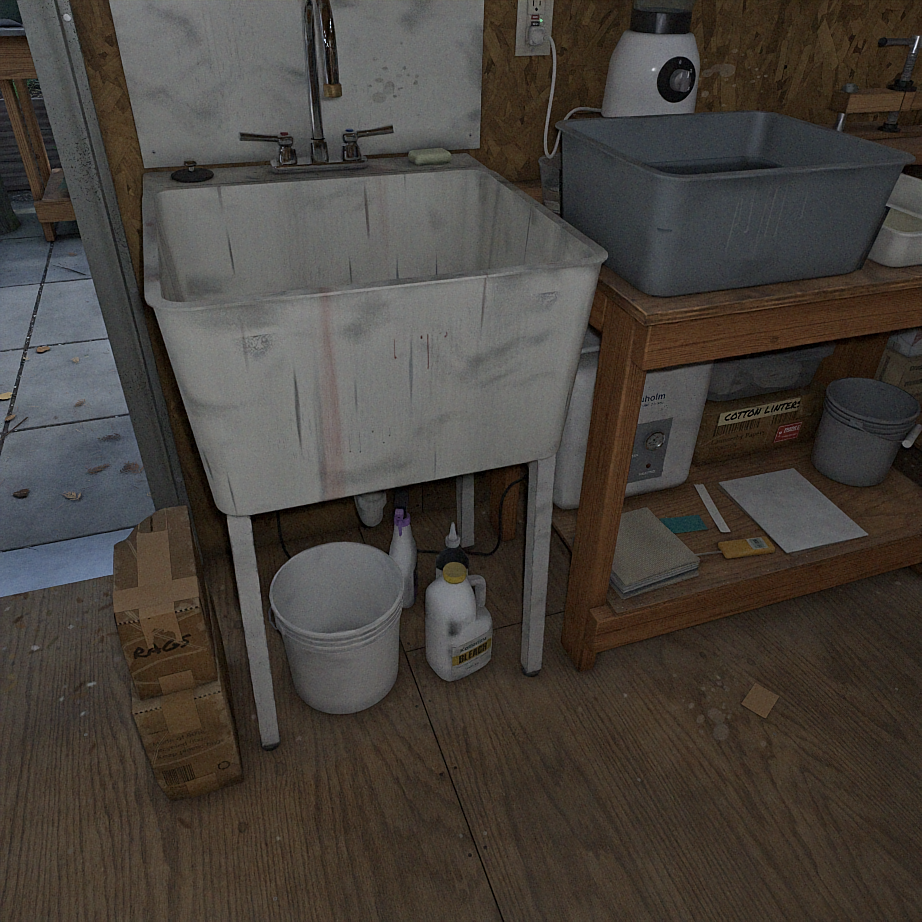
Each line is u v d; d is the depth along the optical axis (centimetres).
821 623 167.2
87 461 210.1
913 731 145.0
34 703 145.2
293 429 100.2
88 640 158.1
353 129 137.5
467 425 109.9
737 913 117.2
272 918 115.0
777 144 128.3
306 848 123.8
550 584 175.0
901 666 157.9
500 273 95.8
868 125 166.2
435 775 135.0
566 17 139.7
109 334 136.9
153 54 121.1
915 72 171.9
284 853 123.0
